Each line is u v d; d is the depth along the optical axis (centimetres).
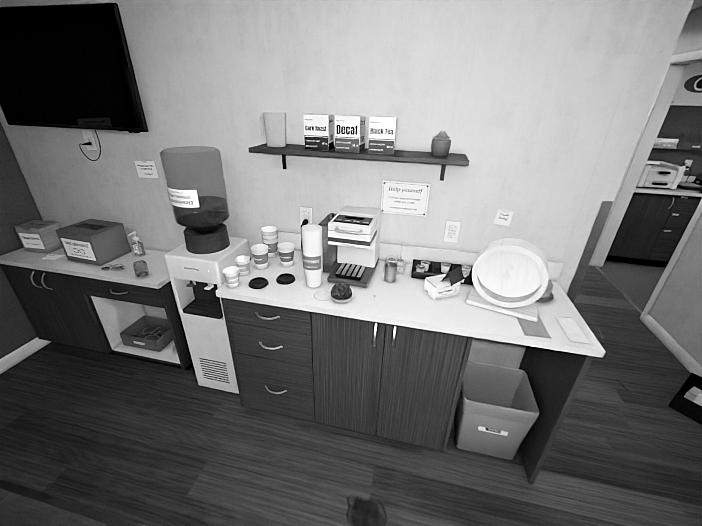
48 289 205.8
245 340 162.5
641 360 241.9
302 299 144.2
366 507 150.6
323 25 140.8
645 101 127.6
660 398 210.9
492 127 143.3
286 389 171.8
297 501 152.4
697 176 370.3
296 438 180.5
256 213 189.2
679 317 248.1
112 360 229.7
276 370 167.0
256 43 149.8
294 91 155.2
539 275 132.6
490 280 143.1
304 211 181.4
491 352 194.6
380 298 146.3
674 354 247.1
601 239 366.5
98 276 187.2
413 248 174.1
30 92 179.2
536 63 130.1
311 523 144.7
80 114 178.2
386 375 151.4
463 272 160.2
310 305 140.2
